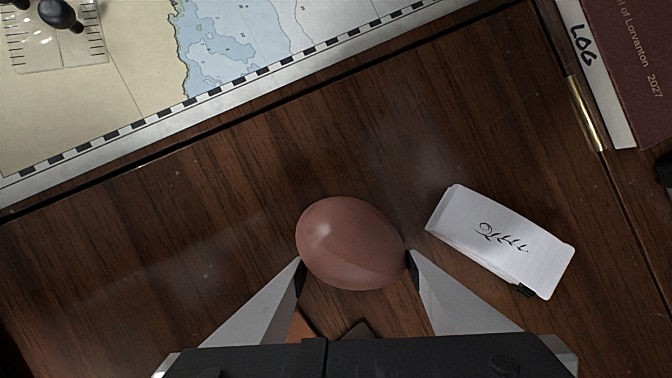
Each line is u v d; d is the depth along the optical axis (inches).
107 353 8.24
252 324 5.06
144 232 8.42
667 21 9.82
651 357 10.54
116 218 8.33
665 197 10.73
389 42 9.46
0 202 7.95
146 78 8.48
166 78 8.55
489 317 4.70
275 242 8.89
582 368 10.18
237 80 8.81
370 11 9.39
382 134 9.38
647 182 10.64
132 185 8.40
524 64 10.07
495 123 9.90
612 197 10.44
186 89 8.62
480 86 9.85
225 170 8.74
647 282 10.57
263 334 4.75
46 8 7.22
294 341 8.60
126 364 8.30
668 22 9.82
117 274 8.31
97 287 8.24
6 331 7.93
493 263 8.11
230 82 8.79
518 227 8.20
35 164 8.08
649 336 10.55
